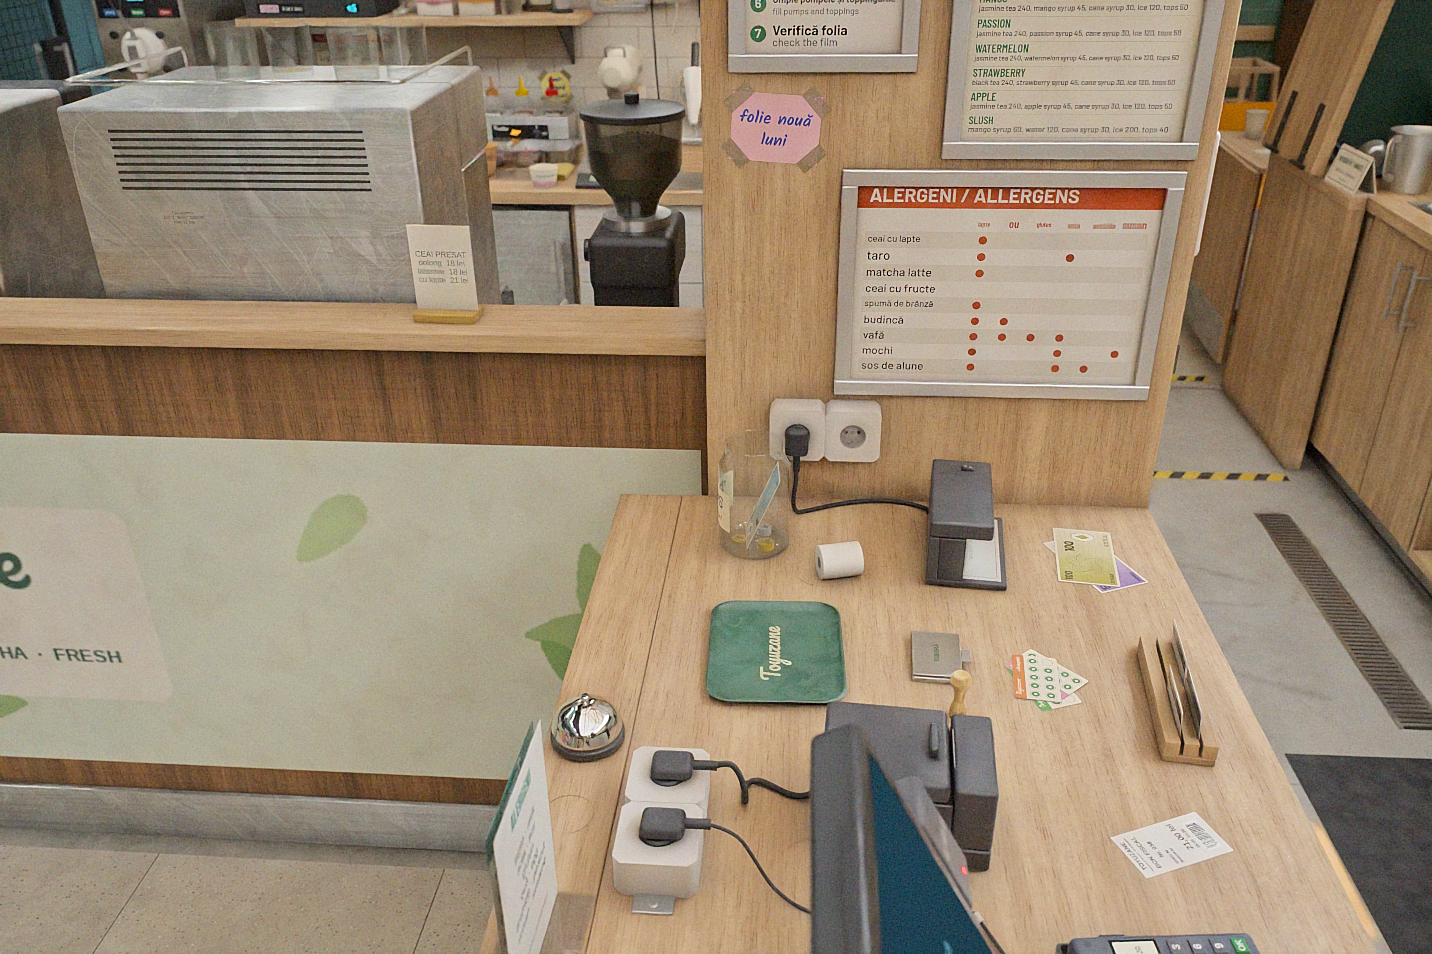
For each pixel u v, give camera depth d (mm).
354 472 1976
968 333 1665
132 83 1808
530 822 1001
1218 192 4387
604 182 1923
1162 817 1200
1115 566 1624
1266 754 1282
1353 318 3471
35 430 1989
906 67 1496
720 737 1319
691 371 1838
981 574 1593
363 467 1970
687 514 1774
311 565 2074
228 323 1827
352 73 2090
